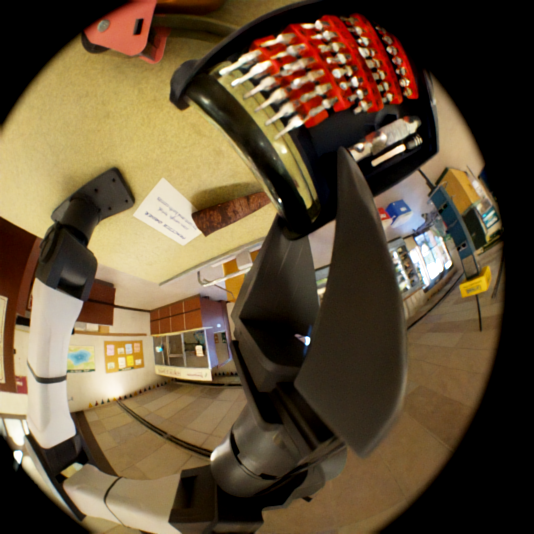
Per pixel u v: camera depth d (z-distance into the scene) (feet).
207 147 0.420
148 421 5.247
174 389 11.284
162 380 12.239
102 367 6.749
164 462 2.410
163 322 12.620
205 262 1.309
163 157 0.402
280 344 0.177
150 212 0.637
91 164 0.257
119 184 0.394
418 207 3.360
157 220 0.707
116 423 3.930
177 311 12.139
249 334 0.170
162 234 0.829
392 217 3.848
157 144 0.343
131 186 0.456
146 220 0.676
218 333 16.238
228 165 0.518
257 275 0.232
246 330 0.183
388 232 6.966
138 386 9.239
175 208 0.672
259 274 0.233
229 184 0.617
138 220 0.654
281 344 0.179
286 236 0.212
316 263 10.721
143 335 12.174
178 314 11.944
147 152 0.355
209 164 0.495
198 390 10.999
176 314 12.052
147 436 3.824
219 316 14.101
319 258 9.723
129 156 0.332
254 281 0.232
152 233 0.790
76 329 5.632
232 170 0.546
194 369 10.130
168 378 13.138
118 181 0.379
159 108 0.222
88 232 0.380
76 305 0.293
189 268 1.371
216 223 0.678
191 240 0.973
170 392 10.434
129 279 6.556
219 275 8.936
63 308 0.227
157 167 0.432
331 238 6.933
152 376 11.283
